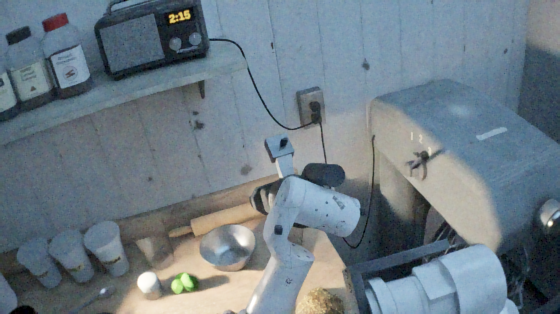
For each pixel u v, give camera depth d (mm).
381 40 1231
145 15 843
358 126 1368
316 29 1153
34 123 799
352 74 1262
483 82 1447
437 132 1010
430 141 1001
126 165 1185
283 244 597
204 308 1038
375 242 1697
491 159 887
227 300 1053
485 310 276
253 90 1192
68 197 1173
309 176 661
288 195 589
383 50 1251
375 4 1163
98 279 1164
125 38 855
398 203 1355
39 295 1118
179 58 921
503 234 804
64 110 824
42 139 1057
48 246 1203
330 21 1152
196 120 1185
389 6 1179
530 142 914
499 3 1287
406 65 1304
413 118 1085
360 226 1616
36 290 1137
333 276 1073
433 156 992
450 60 1347
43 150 1073
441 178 980
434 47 1301
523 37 1400
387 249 1558
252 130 1257
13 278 1191
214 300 1058
